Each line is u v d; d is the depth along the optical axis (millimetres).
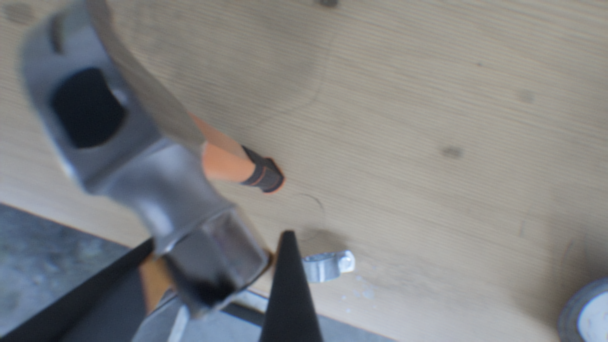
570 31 417
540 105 411
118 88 88
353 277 403
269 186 377
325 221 409
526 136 409
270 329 67
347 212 409
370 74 422
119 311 84
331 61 425
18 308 1317
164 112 102
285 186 415
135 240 416
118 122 87
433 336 394
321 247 407
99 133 87
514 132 410
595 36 415
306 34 429
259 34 431
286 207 413
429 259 401
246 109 424
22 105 435
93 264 1320
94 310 75
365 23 427
